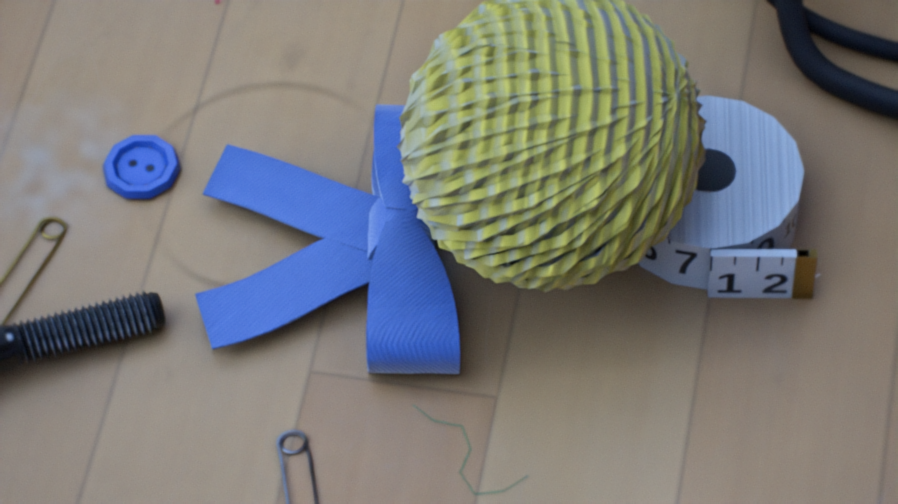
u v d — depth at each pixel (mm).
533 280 541
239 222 593
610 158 519
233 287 576
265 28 623
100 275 586
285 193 589
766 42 615
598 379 566
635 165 523
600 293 578
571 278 541
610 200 524
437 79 531
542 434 559
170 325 578
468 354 571
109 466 559
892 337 569
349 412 564
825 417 559
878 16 618
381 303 560
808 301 575
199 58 619
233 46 621
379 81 613
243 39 622
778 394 562
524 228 526
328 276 575
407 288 562
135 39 623
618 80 522
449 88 527
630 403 562
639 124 522
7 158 605
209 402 567
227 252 588
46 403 568
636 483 552
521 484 553
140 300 571
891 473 550
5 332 565
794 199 571
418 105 536
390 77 614
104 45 623
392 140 584
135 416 566
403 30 621
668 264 574
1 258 590
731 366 566
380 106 592
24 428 565
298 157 602
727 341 570
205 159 603
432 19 623
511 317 576
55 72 619
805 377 564
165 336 577
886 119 601
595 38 525
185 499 554
